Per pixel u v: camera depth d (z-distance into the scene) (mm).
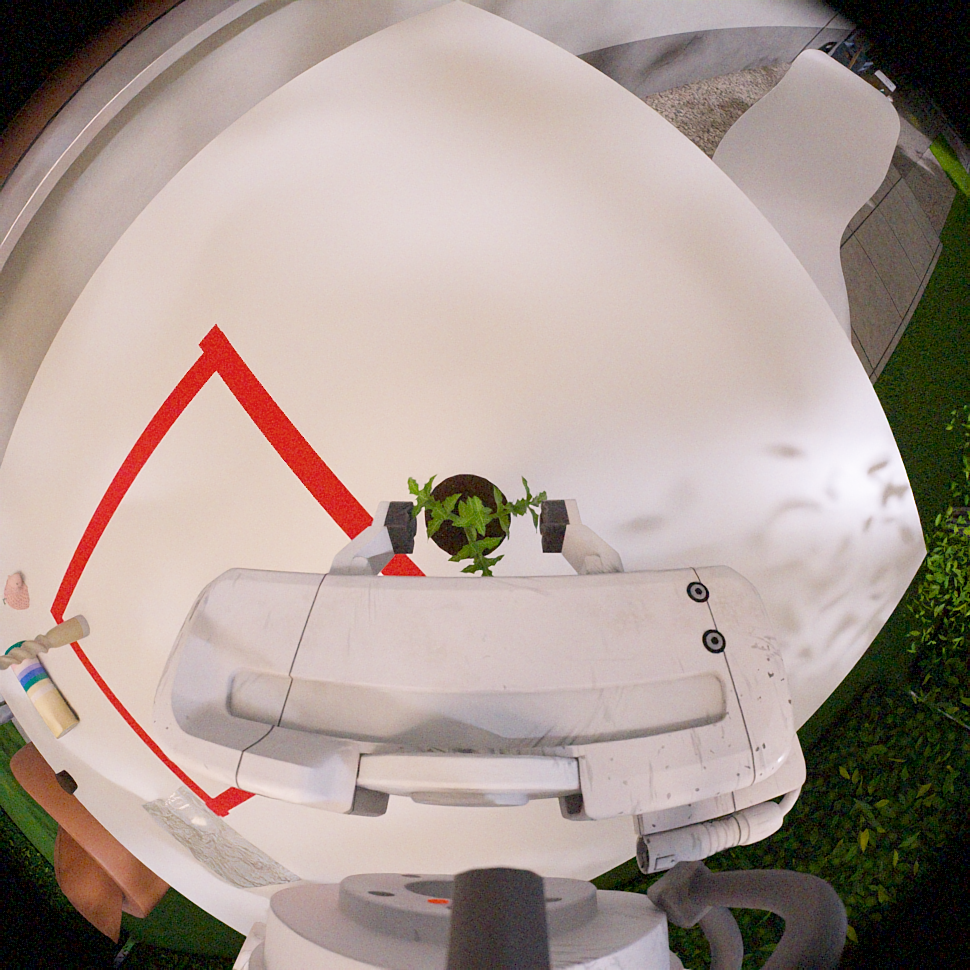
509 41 309
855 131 300
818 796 925
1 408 368
